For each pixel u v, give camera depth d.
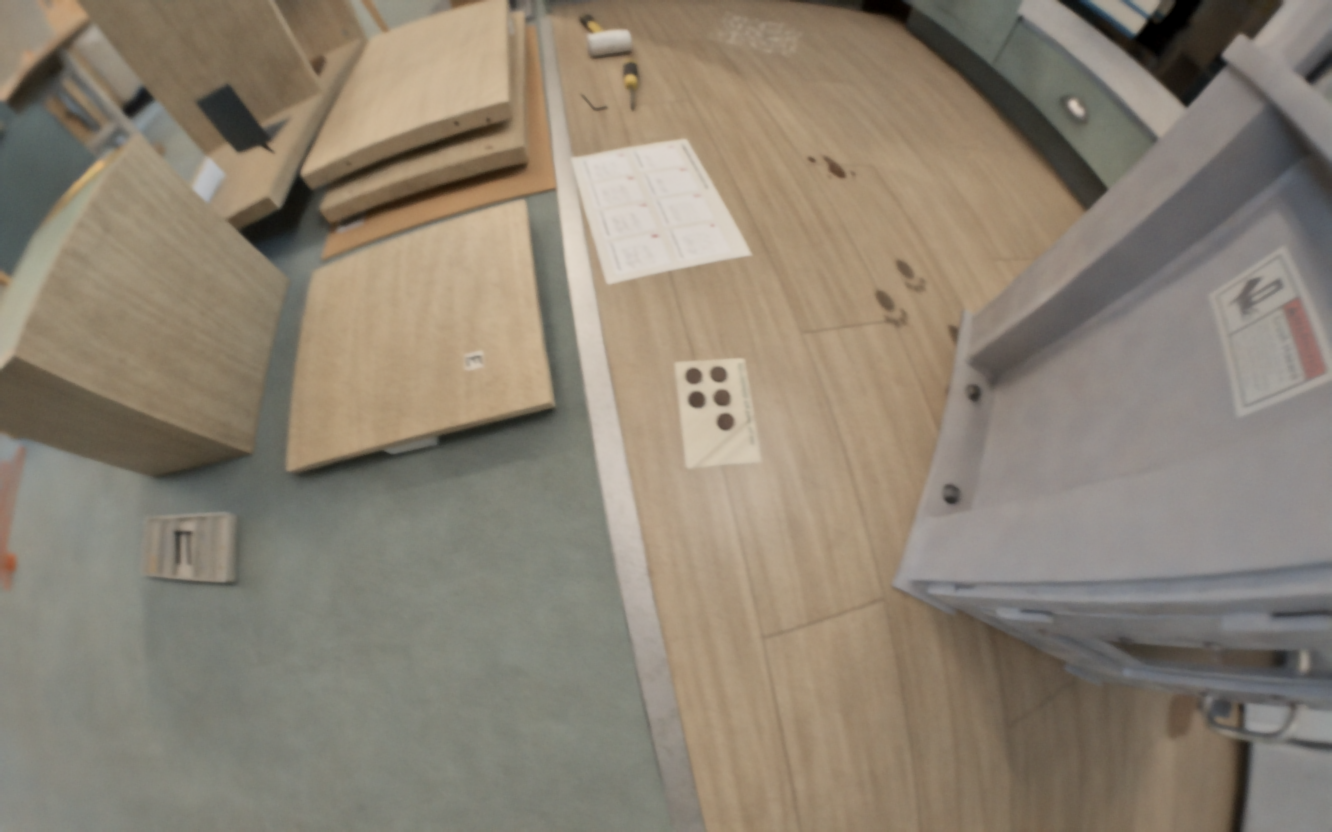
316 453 0.410
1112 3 0.276
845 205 0.581
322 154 0.489
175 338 0.323
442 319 0.463
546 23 0.843
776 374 0.483
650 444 0.456
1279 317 0.088
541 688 0.373
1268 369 0.097
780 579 0.409
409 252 0.502
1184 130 0.134
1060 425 0.318
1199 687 0.159
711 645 0.388
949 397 0.465
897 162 0.630
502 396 0.430
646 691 0.371
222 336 0.404
